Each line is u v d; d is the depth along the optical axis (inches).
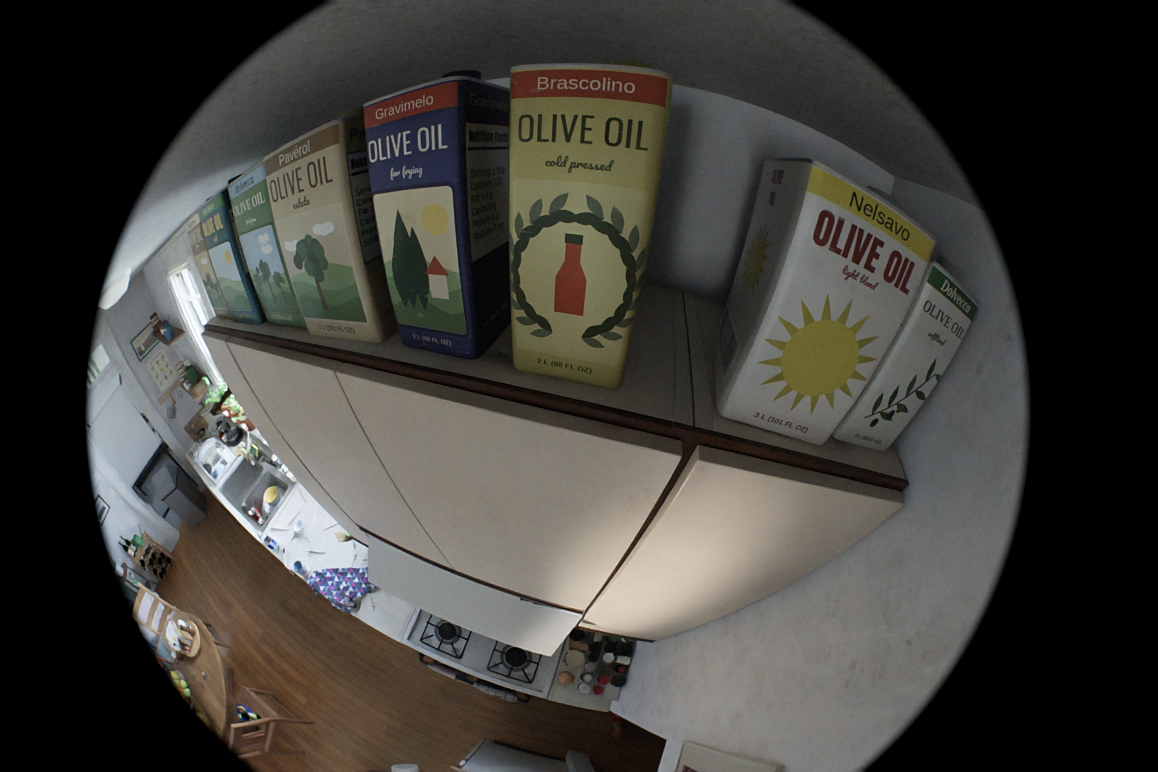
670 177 13.94
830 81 3.39
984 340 4.09
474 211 8.67
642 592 20.56
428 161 7.11
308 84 5.22
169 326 45.29
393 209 8.47
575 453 11.25
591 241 7.95
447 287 10.16
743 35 3.29
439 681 66.32
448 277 9.87
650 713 26.11
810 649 10.66
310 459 22.77
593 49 7.00
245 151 9.45
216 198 8.24
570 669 47.21
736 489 10.30
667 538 13.91
